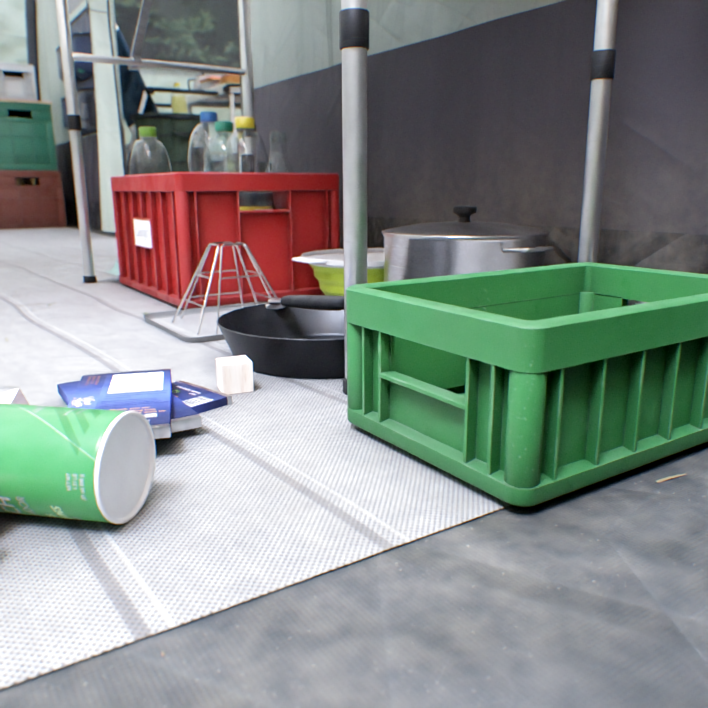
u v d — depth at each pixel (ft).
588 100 3.012
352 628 1.011
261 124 5.665
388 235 2.915
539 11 3.164
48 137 11.315
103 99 8.635
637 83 2.809
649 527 1.304
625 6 2.803
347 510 1.371
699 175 2.643
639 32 2.768
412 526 1.304
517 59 3.301
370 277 3.401
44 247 7.661
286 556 1.202
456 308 1.421
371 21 4.222
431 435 1.579
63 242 8.337
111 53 8.632
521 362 1.269
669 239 2.786
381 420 1.703
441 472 1.551
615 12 2.414
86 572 1.157
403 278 2.869
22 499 1.262
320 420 1.906
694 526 1.307
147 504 1.404
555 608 1.056
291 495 1.439
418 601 1.076
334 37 4.561
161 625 1.015
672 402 1.549
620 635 0.992
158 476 1.540
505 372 1.349
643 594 1.091
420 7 3.853
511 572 1.155
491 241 2.691
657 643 0.974
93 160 10.518
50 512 1.277
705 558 1.195
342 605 1.067
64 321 3.360
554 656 0.948
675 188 2.734
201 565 1.176
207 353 2.684
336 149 4.765
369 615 1.042
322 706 0.860
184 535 1.277
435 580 1.133
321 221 3.931
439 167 3.887
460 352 1.404
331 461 1.618
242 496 1.436
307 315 2.973
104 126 8.680
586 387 1.408
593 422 1.421
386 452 1.671
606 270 2.174
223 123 3.943
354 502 1.405
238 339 2.349
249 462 1.615
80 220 4.613
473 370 1.403
